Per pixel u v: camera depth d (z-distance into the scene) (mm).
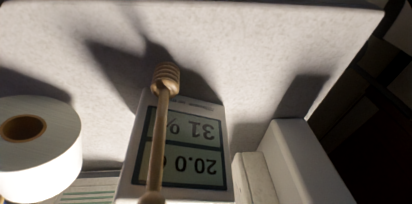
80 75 142
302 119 202
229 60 143
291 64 150
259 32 127
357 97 1440
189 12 114
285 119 201
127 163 112
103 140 212
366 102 1382
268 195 191
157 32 122
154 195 74
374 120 1324
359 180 1446
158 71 130
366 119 1385
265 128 218
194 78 153
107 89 155
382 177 1262
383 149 1256
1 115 129
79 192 237
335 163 1700
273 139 199
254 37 129
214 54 138
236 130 217
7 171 109
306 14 120
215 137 150
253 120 204
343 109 1546
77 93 156
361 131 1430
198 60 141
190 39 127
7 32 113
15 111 135
